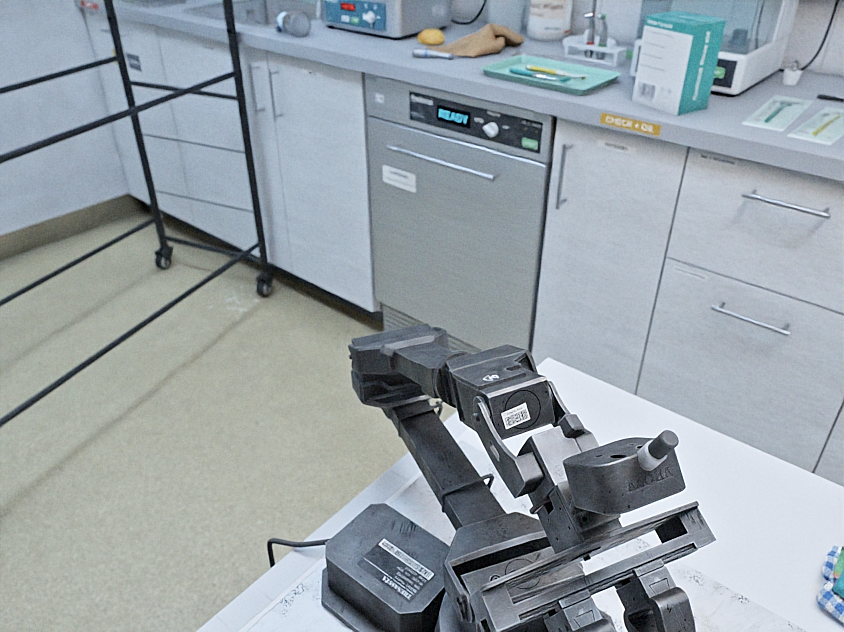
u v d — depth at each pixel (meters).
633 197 1.484
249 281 2.634
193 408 2.019
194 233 2.976
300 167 2.194
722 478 0.798
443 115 1.724
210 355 2.237
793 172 1.256
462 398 0.502
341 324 2.388
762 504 0.766
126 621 1.451
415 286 2.068
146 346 2.279
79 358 2.223
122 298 2.530
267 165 2.305
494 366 0.505
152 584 1.526
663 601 0.388
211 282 2.628
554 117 1.539
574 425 0.420
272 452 1.868
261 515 1.688
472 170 1.684
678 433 0.861
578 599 0.390
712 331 1.496
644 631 0.414
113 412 2.004
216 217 2.666
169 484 1.772
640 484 0.335
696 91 1.377
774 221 1.314
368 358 0.701
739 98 1.486
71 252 2.830
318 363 2.202
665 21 1.339
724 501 0.769
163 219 3.094
